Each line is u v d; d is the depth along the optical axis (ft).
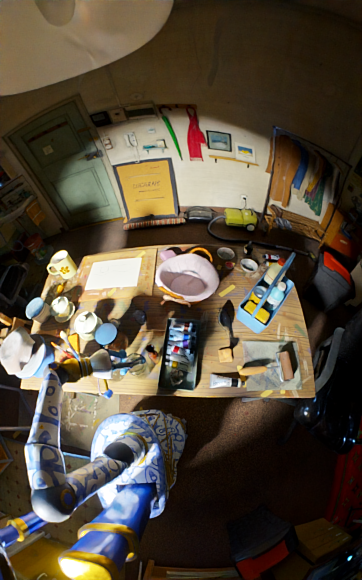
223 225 5.524
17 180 3.260
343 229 3.266
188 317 2.386
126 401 4.850
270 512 3.210
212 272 2.108
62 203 5.308
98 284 2.703
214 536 3.787
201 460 4.271
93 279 2.745
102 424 2.835
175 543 3.907
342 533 1.776
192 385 2.211
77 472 1.334
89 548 1.061
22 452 5.095
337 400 2.477
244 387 2.106
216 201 5.218
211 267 2.105
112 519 1.543
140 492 2.275
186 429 4.476
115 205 5.780
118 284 2.636
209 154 3.041
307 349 2.034
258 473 3.953
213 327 2.306
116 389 2.361
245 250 2.364
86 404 5.014
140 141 2.717
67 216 6.071
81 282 2.783
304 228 4.360
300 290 4.594
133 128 2.017
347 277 2.823
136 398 4.822
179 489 4.213
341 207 2.363
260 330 2.060
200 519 3.960
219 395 2.141
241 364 2.162
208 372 2.213
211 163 3.456
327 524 2.554
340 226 3.212
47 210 5.496
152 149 2.943
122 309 2.571
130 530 1.355
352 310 4.066
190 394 2.200
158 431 3.742
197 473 4.223
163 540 3.975
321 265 3.168
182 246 2.646
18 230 5.911
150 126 1.926
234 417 4.332
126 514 1.653
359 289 3.130
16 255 6.367
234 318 2.282
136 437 2.564
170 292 1.994
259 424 4.187
